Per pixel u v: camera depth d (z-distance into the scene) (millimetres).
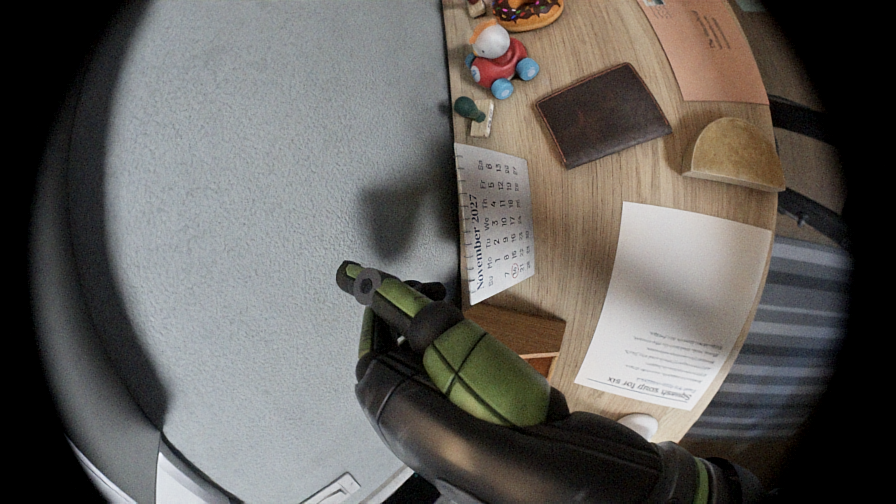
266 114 117
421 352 64
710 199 110
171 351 71
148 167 51
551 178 230
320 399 180
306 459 154
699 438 402
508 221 226
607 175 187
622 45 116
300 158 151
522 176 239
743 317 87
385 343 75
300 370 165
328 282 190
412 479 3891
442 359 55
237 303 121
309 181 163
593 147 178
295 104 134
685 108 101
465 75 257
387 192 237
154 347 59
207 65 60
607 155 174
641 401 185
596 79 150
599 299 221
